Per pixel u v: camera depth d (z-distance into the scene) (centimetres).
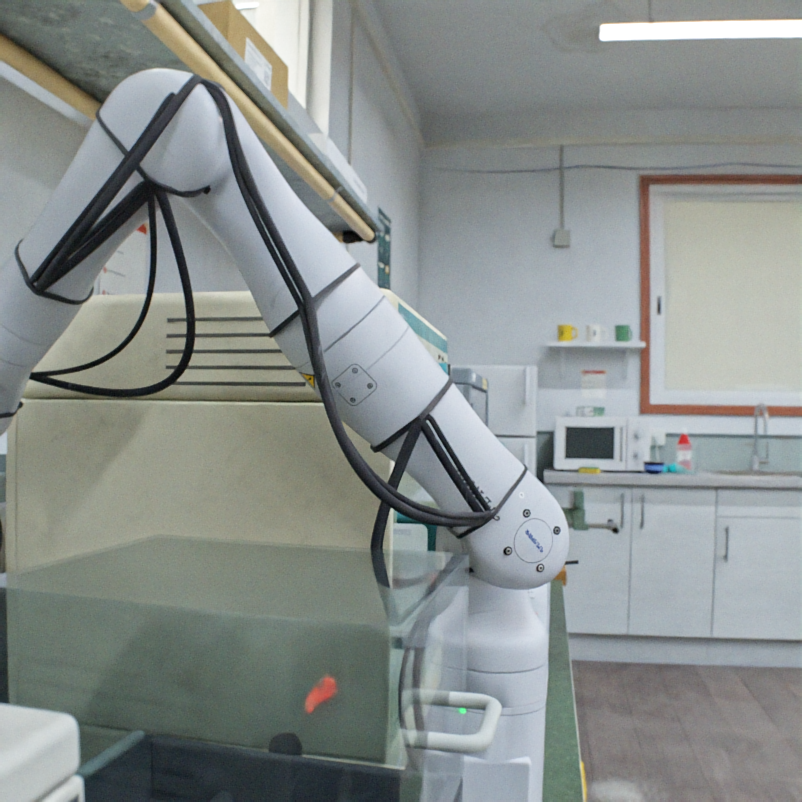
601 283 423.5
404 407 59.7
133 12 79.5
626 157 421.9
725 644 360.6
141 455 73.9
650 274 417.8
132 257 133.9
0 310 58.2
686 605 358.1
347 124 279.5
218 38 93.4
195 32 90.5
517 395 370.8
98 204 48.8
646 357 417.1
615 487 365.0
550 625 144.1
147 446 73.8
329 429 70.6
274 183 60.4
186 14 86.1
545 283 428.9
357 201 166.9
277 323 59.5
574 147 427.1
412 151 417.3
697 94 397.4
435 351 96.0
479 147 435.0
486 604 68.8
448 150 439.6
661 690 327.1
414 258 428.2
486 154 435.7
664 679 341.6
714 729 282.4
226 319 72.5
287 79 131.6
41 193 108.0
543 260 429.3
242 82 105.3
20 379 63.1
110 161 52.8
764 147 408.7
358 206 170.5
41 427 75.9
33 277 55.5
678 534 359.4
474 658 64.7
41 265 54.1
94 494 74.7
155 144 52.1
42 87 98.6
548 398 427.7
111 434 74.5
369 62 312.2
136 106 51.4
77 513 75.0
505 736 64.0
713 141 410.8
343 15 270.1
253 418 71.9
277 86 127.4
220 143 54.1
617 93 401.9
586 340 412.0
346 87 276.8
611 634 370.3
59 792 26.8
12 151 101.2
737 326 416.0
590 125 425.6
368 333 58.4
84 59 97.0
